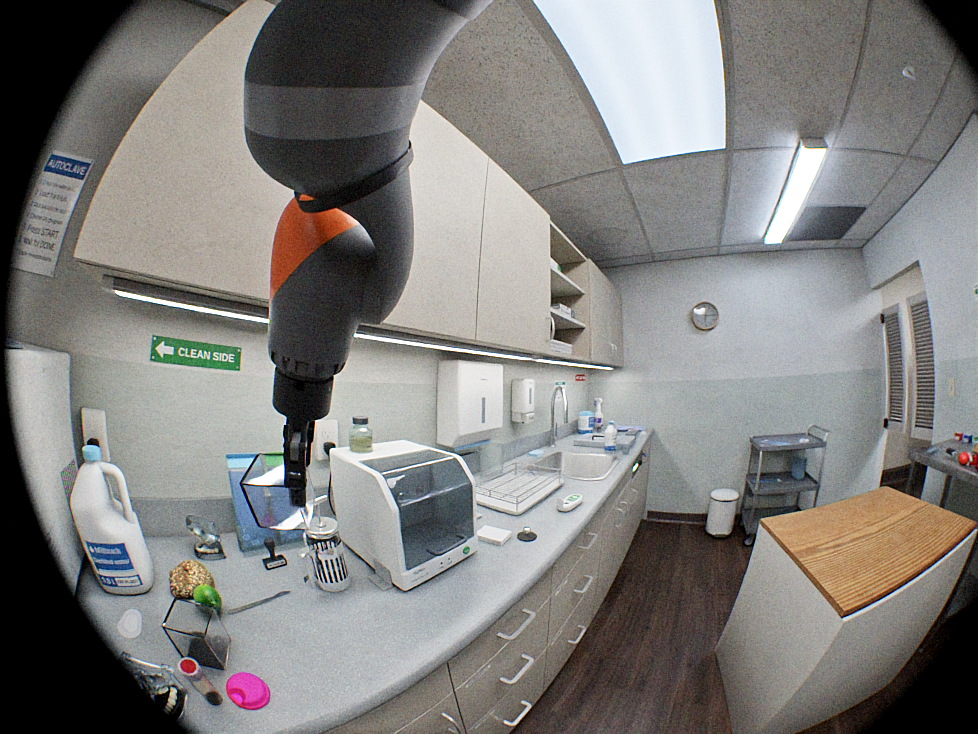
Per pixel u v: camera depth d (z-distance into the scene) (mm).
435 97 894
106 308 175
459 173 810
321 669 161
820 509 644
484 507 893
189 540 261
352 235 240
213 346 452
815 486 1268
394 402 957
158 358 313
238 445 482
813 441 1434
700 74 679
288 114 95
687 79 720
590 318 1841
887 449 1378
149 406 277
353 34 75
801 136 774
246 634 147
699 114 881
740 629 562
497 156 1300
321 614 279
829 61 338
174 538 229
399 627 310
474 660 340
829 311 1673
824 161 844
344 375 799
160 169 155
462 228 821
